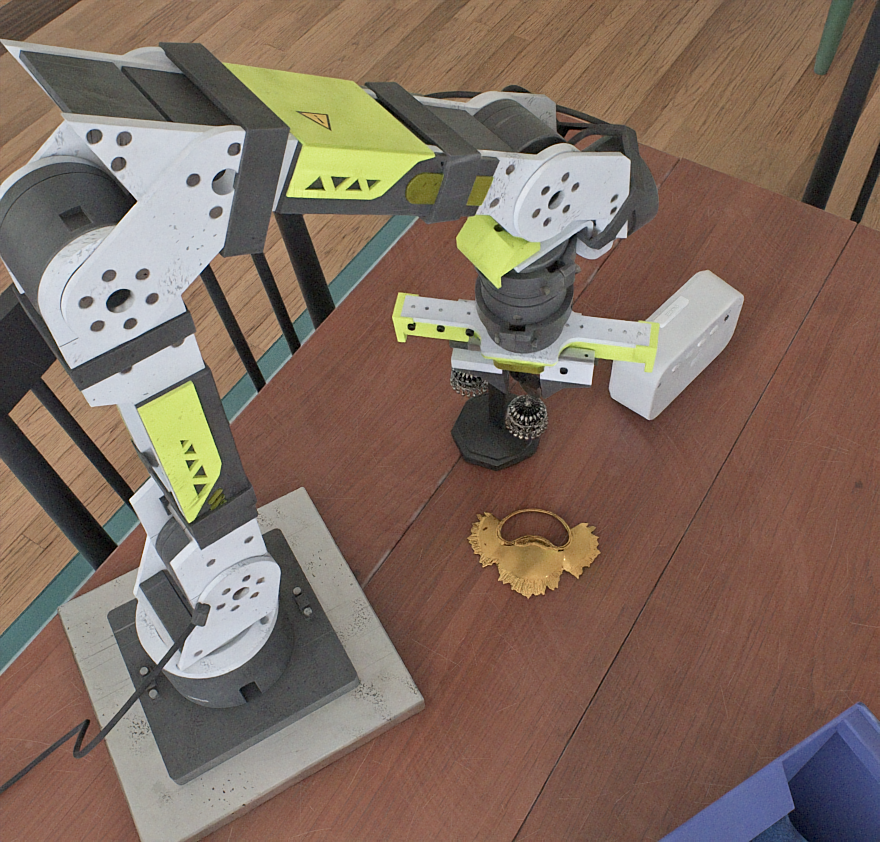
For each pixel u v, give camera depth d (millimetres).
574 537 781
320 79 458
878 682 714
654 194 603
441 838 659
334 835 662
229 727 671
